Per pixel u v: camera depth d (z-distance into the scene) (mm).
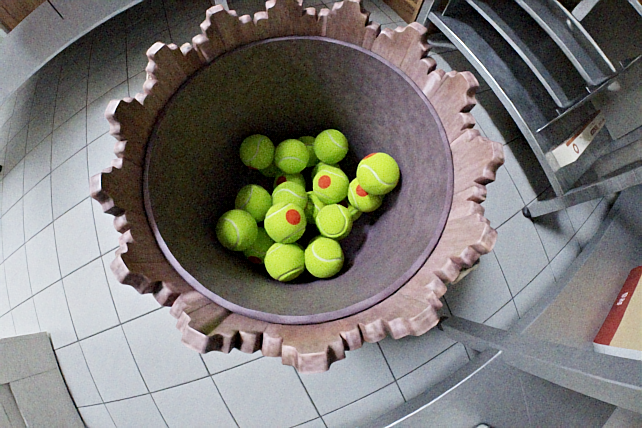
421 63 242
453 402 278
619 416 203
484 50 523
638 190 361
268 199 407
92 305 525
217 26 240
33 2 616
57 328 502
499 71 506
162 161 268
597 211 587
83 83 706
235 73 309
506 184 605
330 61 313
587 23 393
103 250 561
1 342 312
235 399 483
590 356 150
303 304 253
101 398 463
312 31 280
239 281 297
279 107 415
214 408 476
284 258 361
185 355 506
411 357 506
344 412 477
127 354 499
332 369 503
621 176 262
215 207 421
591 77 293
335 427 467
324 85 362
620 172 268
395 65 274
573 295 308
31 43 508
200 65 271
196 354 508
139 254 188
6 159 641
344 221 401
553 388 268
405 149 334
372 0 783
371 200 394
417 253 231
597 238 344
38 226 574
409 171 334
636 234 331
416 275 216
